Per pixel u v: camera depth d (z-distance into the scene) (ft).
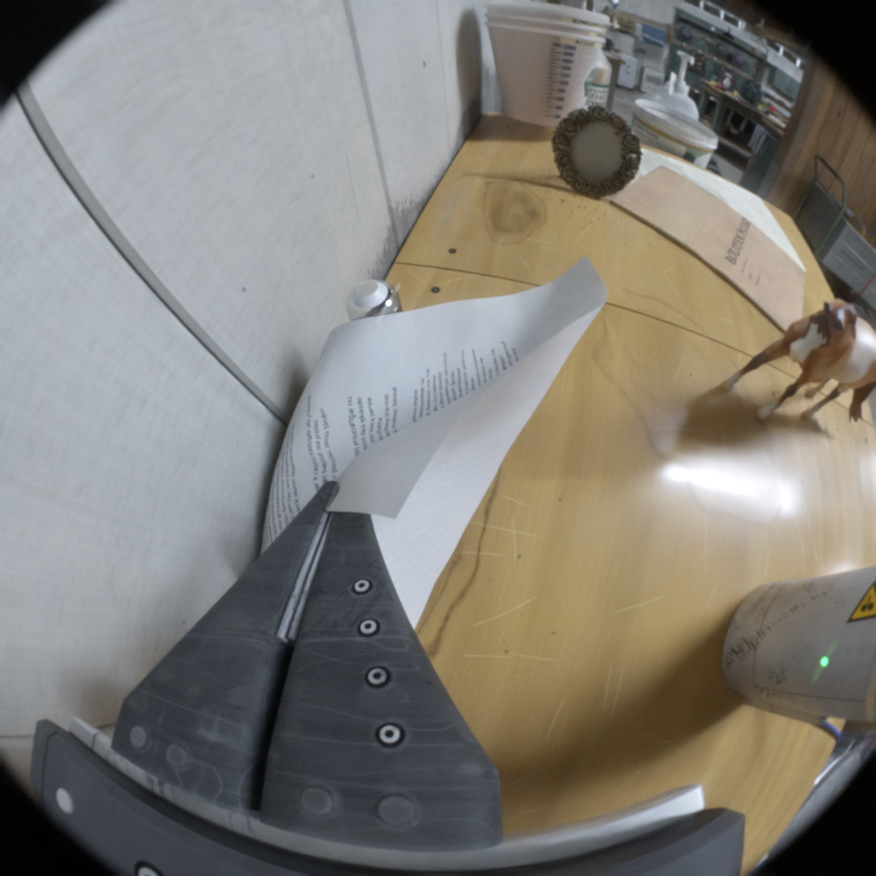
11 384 0.165
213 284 0.427
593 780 0.478
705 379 0.797
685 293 0.908
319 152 0.527
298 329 0.680
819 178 2.680
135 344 0.327
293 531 0.262
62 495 0.249
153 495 0.403
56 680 0.187
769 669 0.370
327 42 0.360
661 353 0.835
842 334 0.346
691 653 0.564
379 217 0.862
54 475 0.236
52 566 0.227
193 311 0.407
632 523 0.693
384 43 0.495
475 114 1.386
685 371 0.811
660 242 1.000
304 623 0.181
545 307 0.718
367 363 0.539
